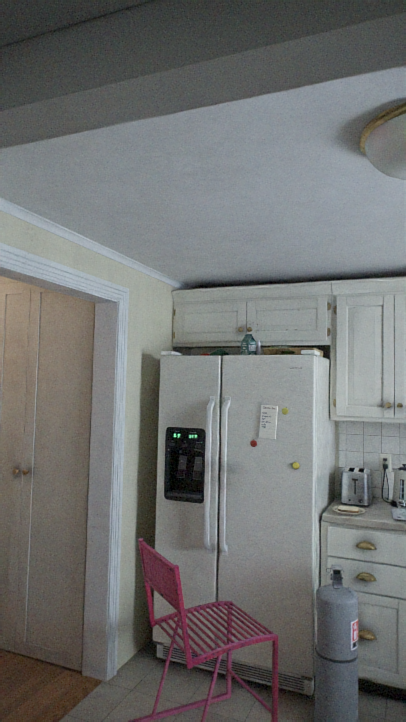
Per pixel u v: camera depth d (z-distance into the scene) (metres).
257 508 2.733
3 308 3.218
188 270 3.206
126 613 2.947
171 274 3.330
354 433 3.303
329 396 3.108
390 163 1.416
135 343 3.057
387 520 2.643
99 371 2.890
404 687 2.560
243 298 3.333
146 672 2.837
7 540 3.088
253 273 3.248
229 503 2.795
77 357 2.985
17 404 3.122
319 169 1.701
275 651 2.288
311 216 2.162
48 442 3.023
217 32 0.079
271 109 1.344
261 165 1.681
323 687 2.390
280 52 0.077
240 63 0.080
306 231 2.367
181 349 3.653
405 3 0.069
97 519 2.827
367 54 0.077
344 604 2.382
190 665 2.098
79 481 2.911
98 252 2.695
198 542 2.849
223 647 2.183
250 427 2.780
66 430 2.979
